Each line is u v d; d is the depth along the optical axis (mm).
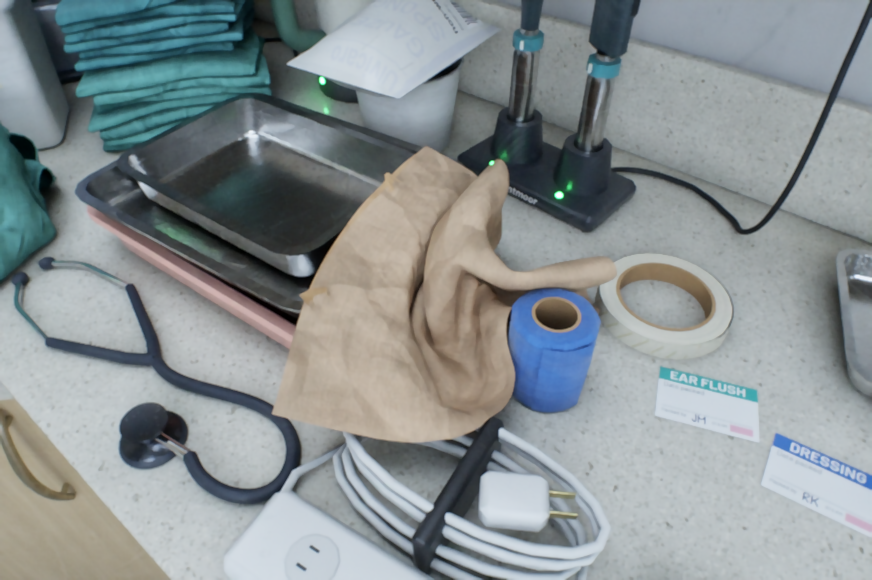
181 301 538
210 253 500
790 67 571
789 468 417
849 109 540
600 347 499
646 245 593
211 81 689
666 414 451
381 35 577
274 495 380
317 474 417
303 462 424
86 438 437
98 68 665
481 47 764
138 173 509
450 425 394
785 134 588
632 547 380
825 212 604
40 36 715
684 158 671
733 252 585
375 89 565
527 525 341
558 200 613
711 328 489
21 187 551
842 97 556
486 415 402
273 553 348
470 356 485
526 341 411
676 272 543
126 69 674
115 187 547
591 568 371
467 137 740
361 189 558
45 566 787
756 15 565
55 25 809
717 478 413
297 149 601
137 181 535
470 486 375
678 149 670
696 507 398
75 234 607
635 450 430
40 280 558
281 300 419
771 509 397
